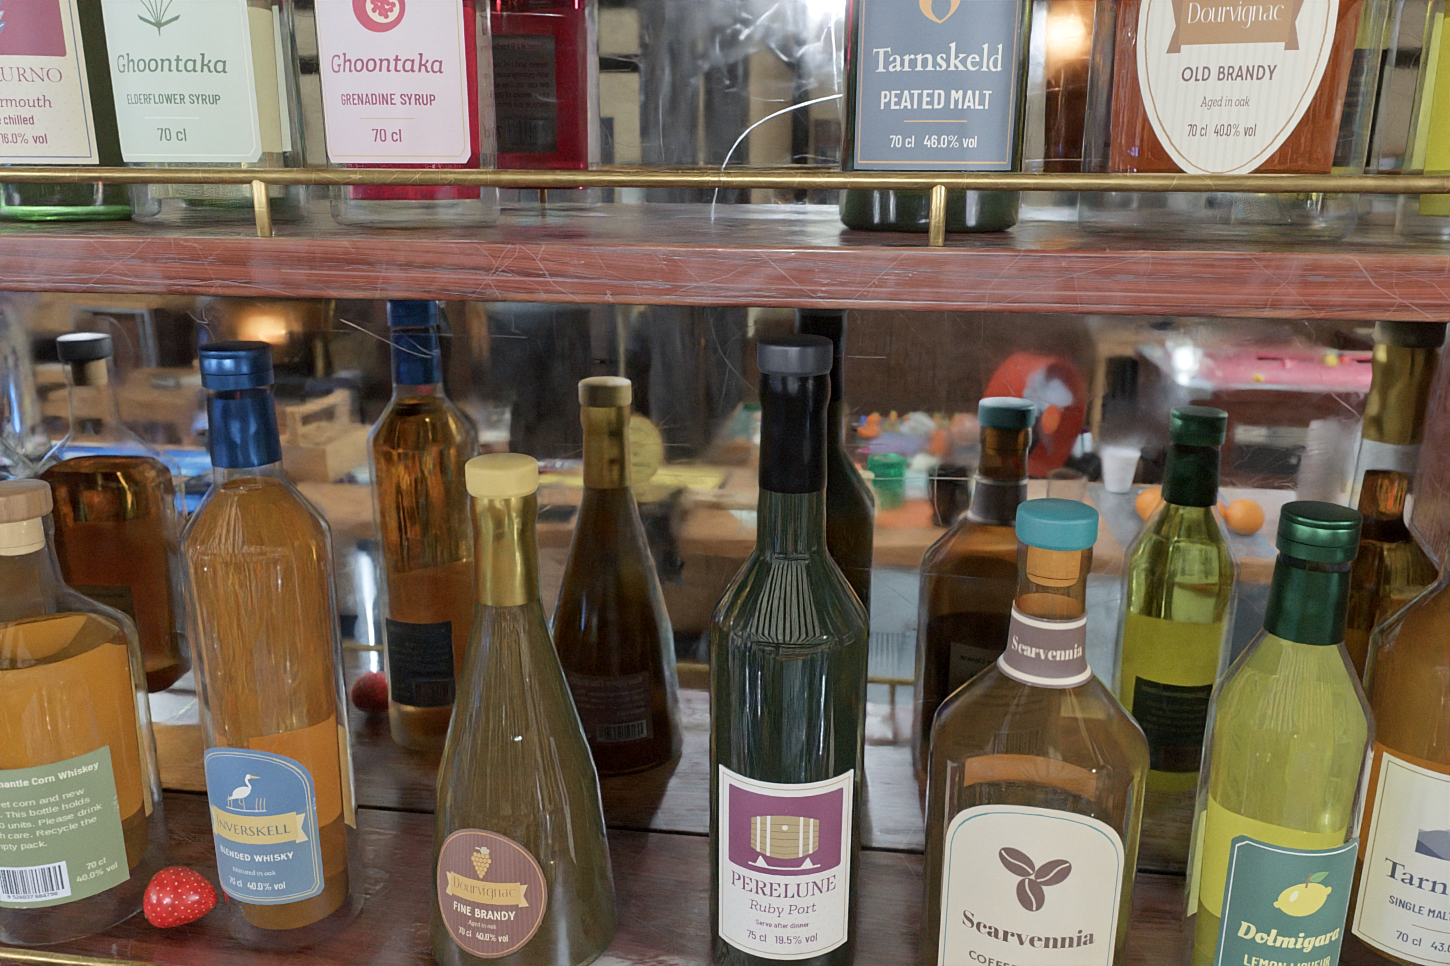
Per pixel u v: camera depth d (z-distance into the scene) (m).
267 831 0.560
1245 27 0.405
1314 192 0.379
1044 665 0.491
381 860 0.658
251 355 0.522
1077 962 0.496
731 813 0.531
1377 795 0.543
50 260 0.439
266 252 0.426
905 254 0.395
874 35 0.459
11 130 0.506
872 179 0.395
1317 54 0.401
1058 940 0.491
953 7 0.444
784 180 0.399
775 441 0.498
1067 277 0.390
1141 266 0.385
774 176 0.399
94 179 0.434
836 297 0.402
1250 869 0.502
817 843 0.526
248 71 0.477
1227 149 0.416
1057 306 0.393
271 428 0.538
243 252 0.427
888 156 0.466
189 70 0.466
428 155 0.471
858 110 0.473
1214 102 0.414
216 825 0.570
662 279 0.409
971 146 0.459
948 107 0.454
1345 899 0.507
